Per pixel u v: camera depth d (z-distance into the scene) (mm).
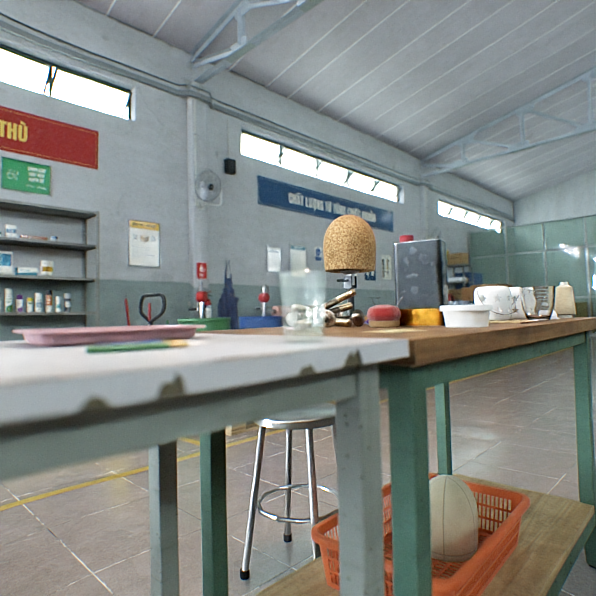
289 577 997
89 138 5537
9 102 4921
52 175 5208
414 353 563
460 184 13316
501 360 845
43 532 1596
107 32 5771
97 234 5128
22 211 4947
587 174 14864
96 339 586
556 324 1021
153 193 6127
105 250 5612
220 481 926
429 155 11483
